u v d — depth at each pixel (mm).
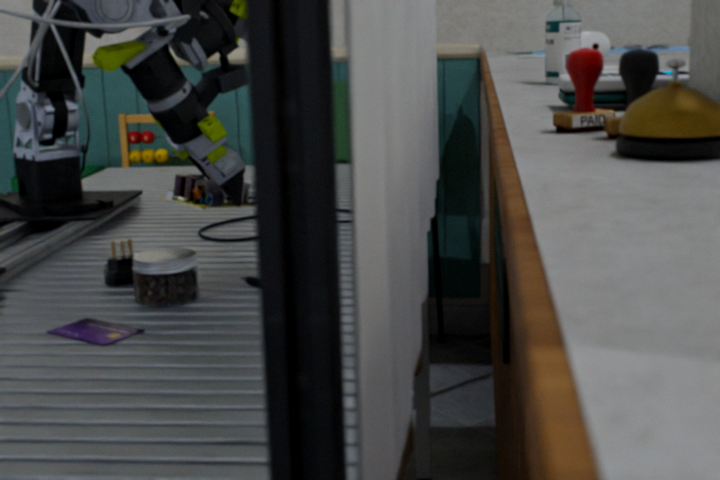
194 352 929
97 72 3211
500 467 1775
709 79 910
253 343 955
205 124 1173
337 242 413
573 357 323
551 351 333
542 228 518
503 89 1482
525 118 1064
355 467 681
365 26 423
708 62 913
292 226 397
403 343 662
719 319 358
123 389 840
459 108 3104
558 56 1528
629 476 240
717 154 732
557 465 250
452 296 3235
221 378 862
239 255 1310
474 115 3103
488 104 1322
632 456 250
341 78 3126
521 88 1491
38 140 1531
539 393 299
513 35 3046
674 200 583
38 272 1251
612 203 580
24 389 847
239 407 797
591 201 588
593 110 928
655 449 254
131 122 3082
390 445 490
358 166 417
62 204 1519
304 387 412
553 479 244
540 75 1788
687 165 712
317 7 372
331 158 403
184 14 1134
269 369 404
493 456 2352
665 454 251
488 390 2765
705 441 258
